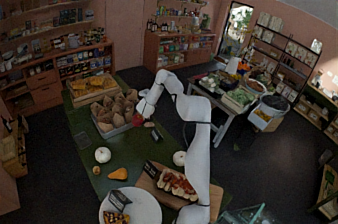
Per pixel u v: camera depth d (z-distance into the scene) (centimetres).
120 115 107.1
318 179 187.7
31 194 121.4
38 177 141.2
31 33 172.5
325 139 275.4
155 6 318.8
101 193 76.1
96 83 112.9
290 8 290.7
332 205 124.5
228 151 225.2
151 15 328.1
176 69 409.7
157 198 77.5
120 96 120.6
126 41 330.3
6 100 164.8
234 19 1191.7
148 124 119.0
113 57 271.9
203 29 406.5
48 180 143.5
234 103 191.9
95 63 259.2
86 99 106.7
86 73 269.6
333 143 265.5
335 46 232.1
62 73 225.2
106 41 248.6
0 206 79.0
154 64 358.2
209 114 54.1
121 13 281.3
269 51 389.3
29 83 186.0
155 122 126.6
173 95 60.4
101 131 110.1
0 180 89.5
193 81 220.2
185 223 47.1
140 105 90.9
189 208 50.4
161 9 313.8
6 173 108.8
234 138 247.7
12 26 149.8
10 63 149.1
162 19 353.5
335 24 206.3
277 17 301.2
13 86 183.6
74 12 206.8
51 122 211.9
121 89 122.9
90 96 109.1
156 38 319.5
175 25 390.0
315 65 271.5
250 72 260.9
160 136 116.2
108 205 62.1
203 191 49.8
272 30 328.6
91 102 110.8
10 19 139.2
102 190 77.6
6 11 126.5
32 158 157.1
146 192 70.8
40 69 195.9
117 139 107.7
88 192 148.2
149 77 357.9
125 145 105.0
